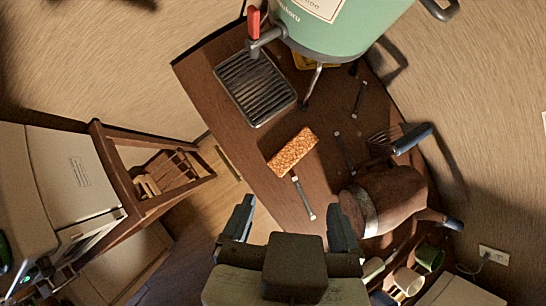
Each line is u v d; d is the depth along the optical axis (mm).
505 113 150
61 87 187
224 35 399
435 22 202
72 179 198
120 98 354
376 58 395
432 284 392
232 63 372
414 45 276
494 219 223
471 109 224
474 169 265
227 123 383
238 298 70
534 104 88
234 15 389
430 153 394
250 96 369
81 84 227
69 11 113
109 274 470
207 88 385
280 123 392
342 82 413
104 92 296
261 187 377
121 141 425
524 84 97
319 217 382
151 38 286
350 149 400
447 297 288
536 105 85
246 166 379
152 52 320
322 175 390
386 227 268
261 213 1187
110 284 437
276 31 228
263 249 106
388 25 174
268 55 403
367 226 267
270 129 389
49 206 128
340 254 102
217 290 73
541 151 89
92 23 161
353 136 403
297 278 67
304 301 67
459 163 307
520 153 135
